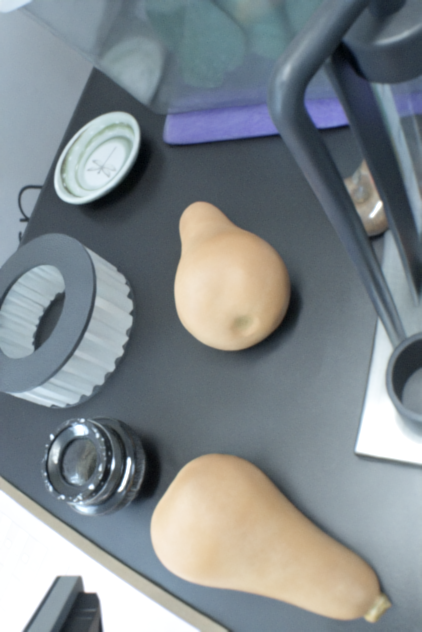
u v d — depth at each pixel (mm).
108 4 617
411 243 194
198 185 374
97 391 366
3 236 552
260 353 292
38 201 514
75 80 595
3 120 533
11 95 536
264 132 340
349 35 106
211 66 351
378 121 145
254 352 295
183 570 216
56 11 561
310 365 268
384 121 153
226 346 275
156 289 366
